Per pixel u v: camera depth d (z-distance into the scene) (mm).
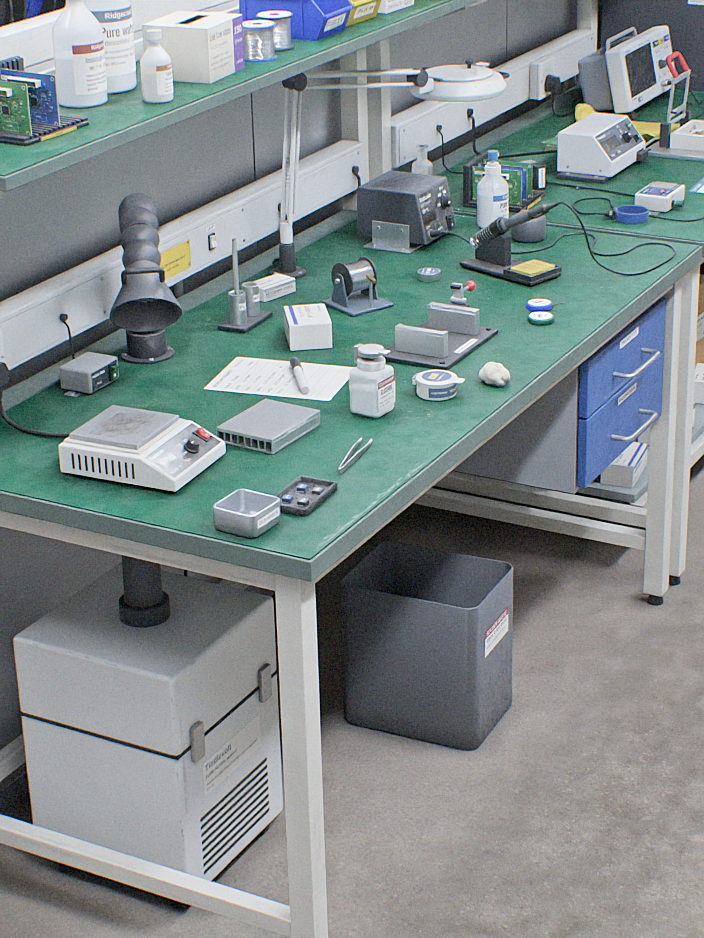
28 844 3053
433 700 3508
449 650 3450
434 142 4215
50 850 3033
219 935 3050
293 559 2549
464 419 2962
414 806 3364
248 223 3595
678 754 3494
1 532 3230
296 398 3058
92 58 2874
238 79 3053
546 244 3759
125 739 2999
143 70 2902
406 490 2754
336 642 3904
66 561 3410
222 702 3052
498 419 3001
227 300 3502
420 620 3454
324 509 2679
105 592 3168
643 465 4214
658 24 4971
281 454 2857
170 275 3394
